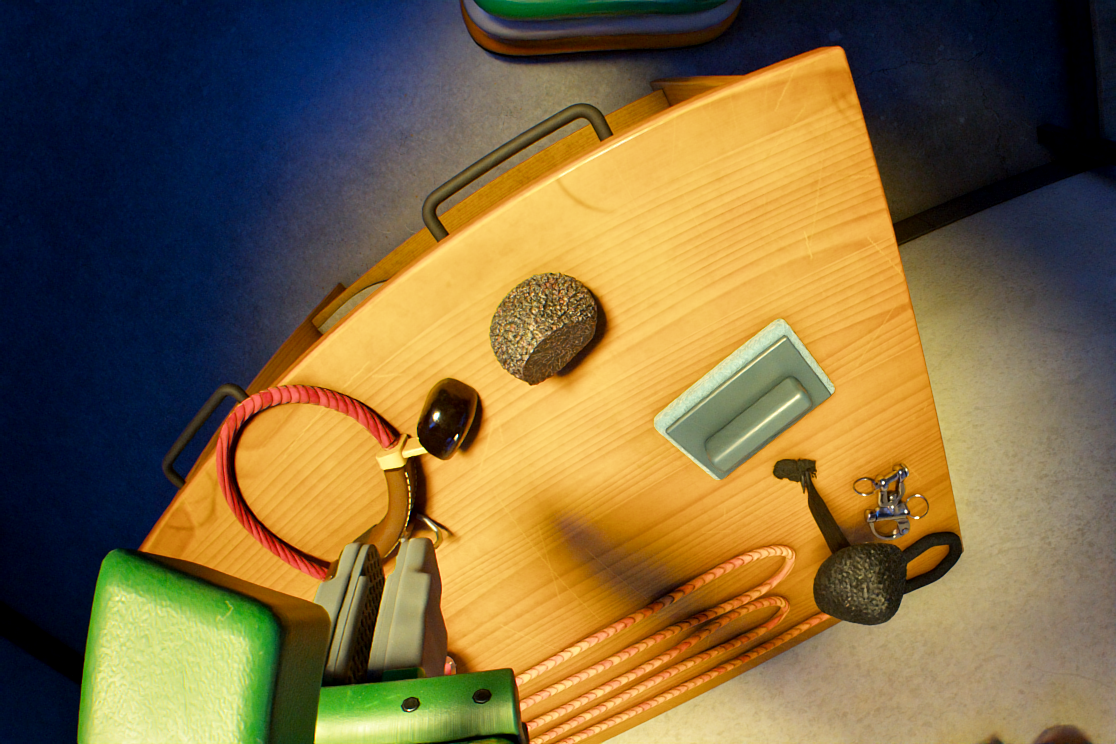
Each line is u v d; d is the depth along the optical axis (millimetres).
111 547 644
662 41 669
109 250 391
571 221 234
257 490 227
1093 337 750
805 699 540
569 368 284
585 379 293
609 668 474
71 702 575
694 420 321
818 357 350
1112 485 590
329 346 210
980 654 518
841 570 311
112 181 335
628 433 328
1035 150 1136
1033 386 722
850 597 310
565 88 717
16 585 446
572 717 503
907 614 569
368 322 214
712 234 270
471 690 108
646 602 435
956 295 908
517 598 374
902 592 323
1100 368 708
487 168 273
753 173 256
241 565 244
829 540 358
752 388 323
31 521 445
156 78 300
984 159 1110
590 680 474
